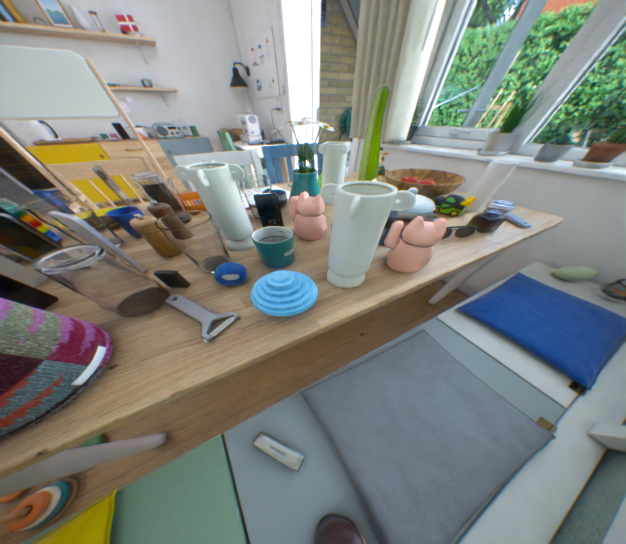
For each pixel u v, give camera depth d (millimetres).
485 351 535
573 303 616
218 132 2055
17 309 200
